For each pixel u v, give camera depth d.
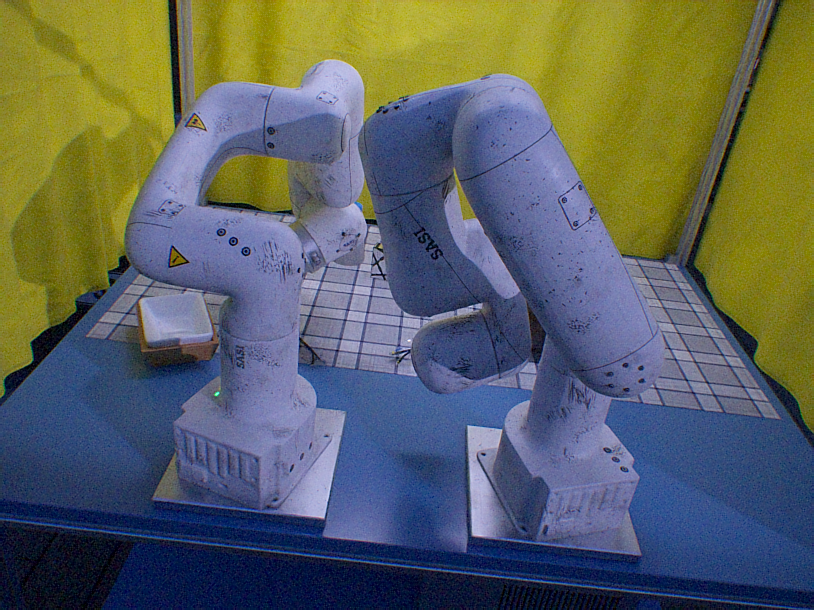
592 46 1.255
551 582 0.726
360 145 0.586
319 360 0.963
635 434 0.900
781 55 1.171
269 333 0.653
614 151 1.344
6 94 0.782
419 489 0.767
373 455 0.807
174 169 0.671
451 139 0.563
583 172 1.357
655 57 1.259
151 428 0.803
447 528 0.722
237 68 1.297
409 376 0.956
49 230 0.902
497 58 1.263
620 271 0.508
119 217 1.137
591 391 0.667
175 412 0.833
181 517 0.693
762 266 1.151
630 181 1.371
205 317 0.937
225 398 0.704
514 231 0.490
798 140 1.076
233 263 0.617
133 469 0.743
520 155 0.466
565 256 0.493
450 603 1.196
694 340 1.140
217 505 0.695
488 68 1.271
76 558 1.513
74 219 0.988
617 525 0.727
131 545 1.561
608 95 1.284
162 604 1.189
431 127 0.562
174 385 0.878
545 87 1.286
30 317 0.913
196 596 1.211
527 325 0.667
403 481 0.775
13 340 0.848
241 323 0.646
